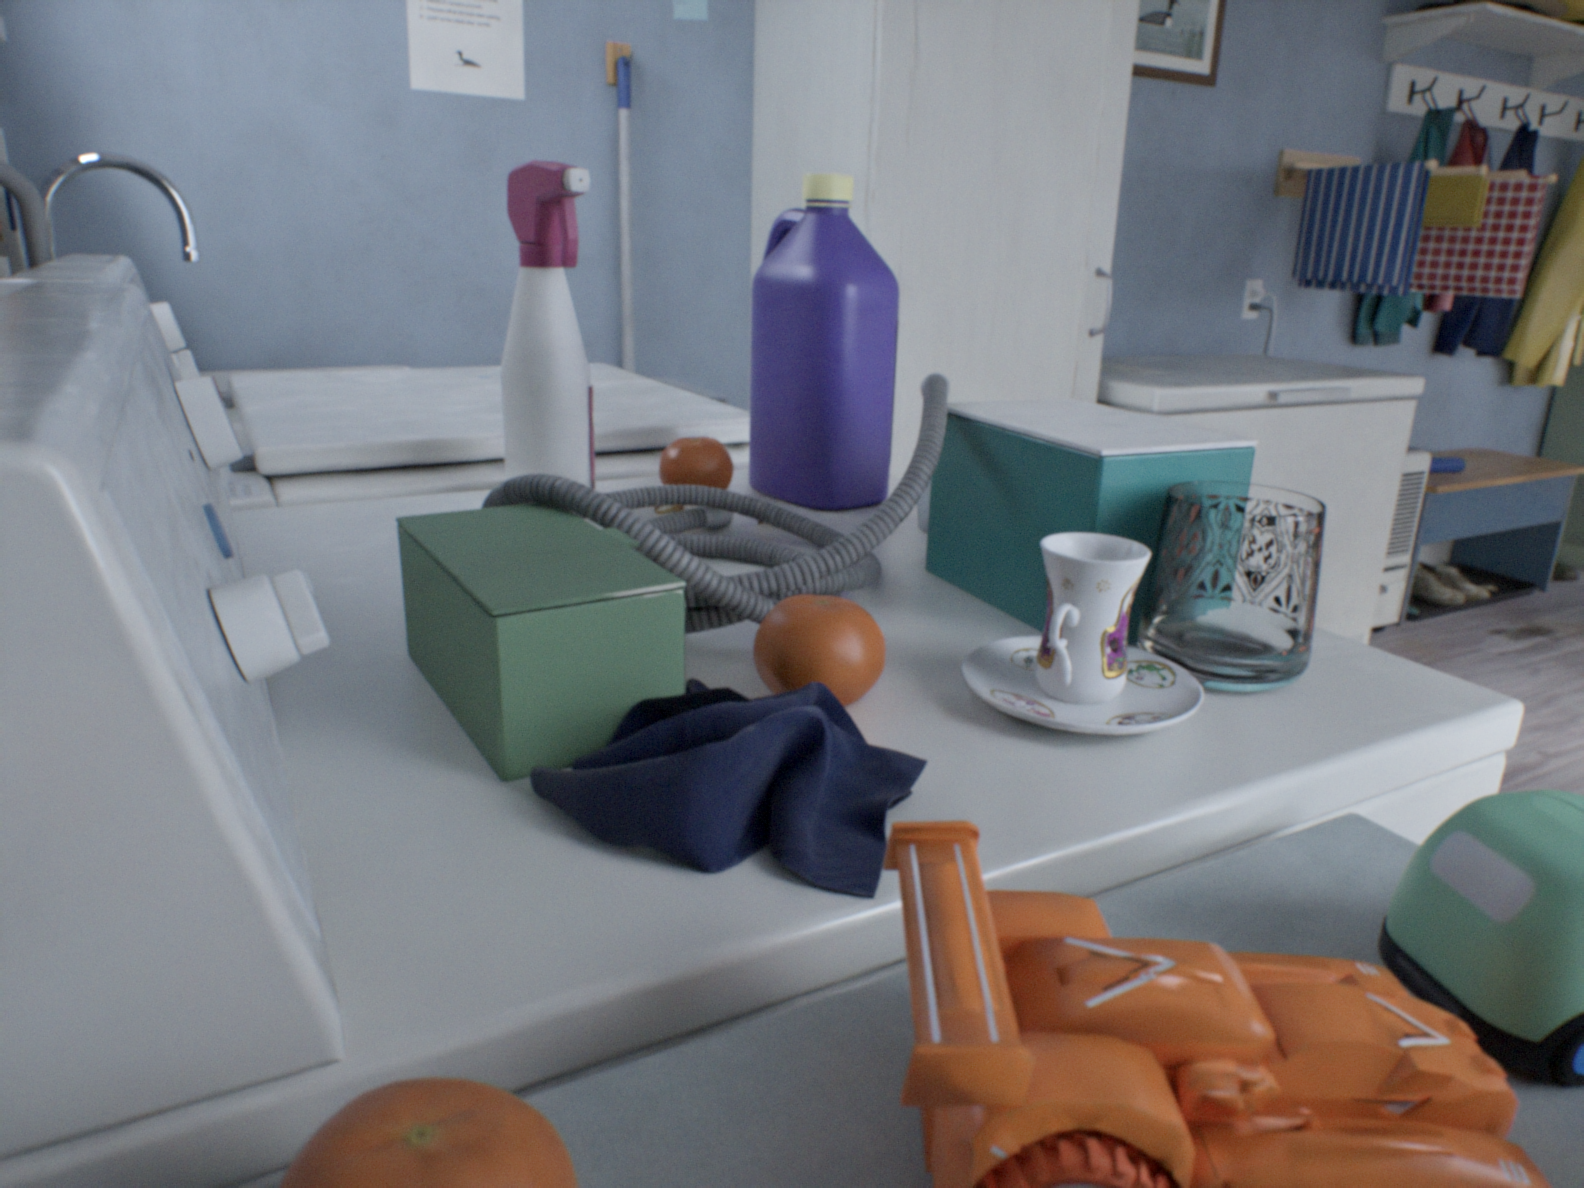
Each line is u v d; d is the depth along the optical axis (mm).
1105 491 591
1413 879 347
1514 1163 247
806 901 378
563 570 481
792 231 905
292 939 279
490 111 2116
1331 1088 260
